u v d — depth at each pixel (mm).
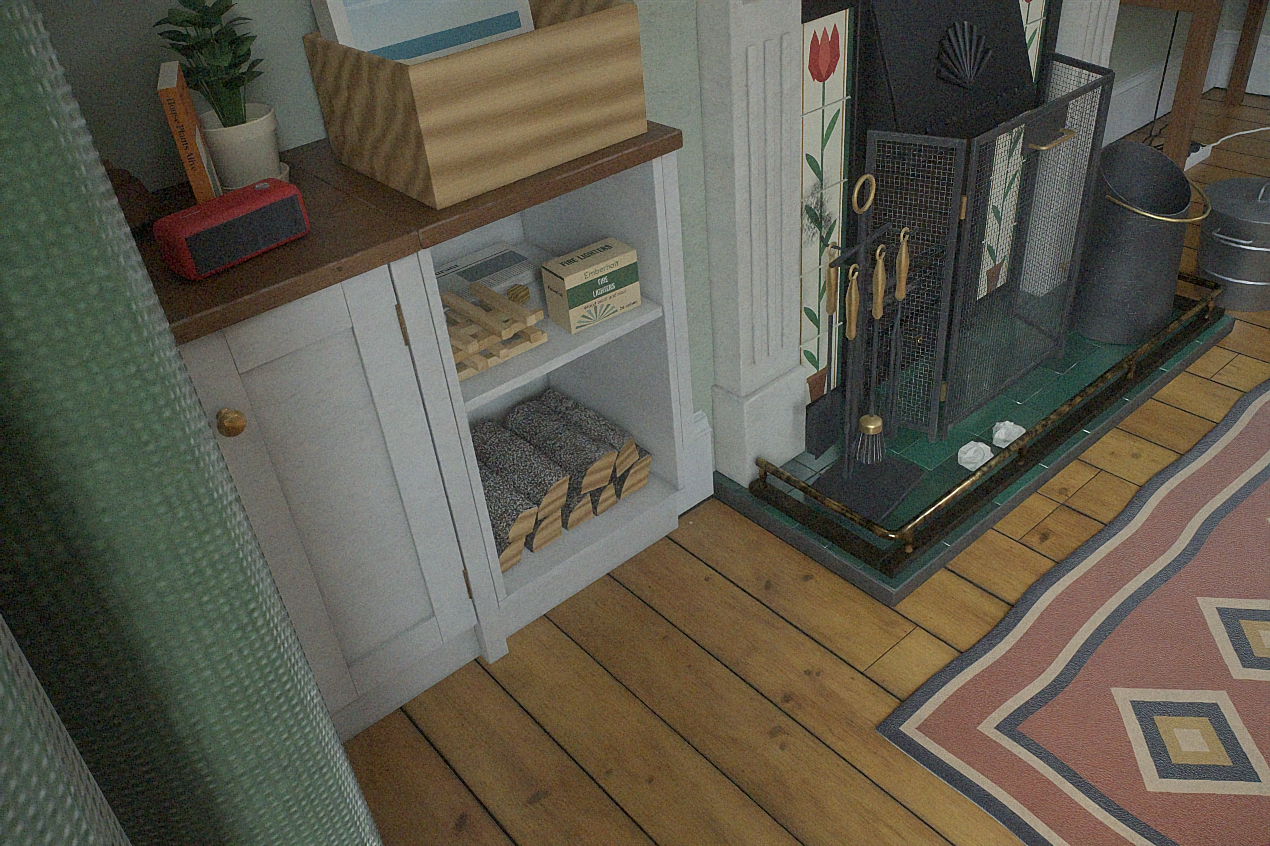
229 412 1162
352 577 1420
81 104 1344
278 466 1272
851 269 1557
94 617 184
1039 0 2045
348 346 1269
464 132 1266
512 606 1698
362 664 1488
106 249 157
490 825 1427
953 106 1843
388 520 1422
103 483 173
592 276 1533
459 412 1418
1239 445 1956
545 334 1538
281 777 226
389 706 1601
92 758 200
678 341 1661
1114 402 2048
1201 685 1504
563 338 1549
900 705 1523
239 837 227
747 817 1401
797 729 1514
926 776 1429
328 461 1317
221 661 203
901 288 1708
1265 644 1556
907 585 1698
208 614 196
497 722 1576
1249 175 2994
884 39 1723
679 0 1474
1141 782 1382
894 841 1352
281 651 213
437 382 1372
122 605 185
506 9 1493
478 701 1614
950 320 2328
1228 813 1333
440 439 1415
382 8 1376
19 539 170
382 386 1316
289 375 1231
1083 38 2111
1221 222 2291
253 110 1395
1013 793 1385
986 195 2193
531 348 1533
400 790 1489
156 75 1389
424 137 1233
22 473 165
